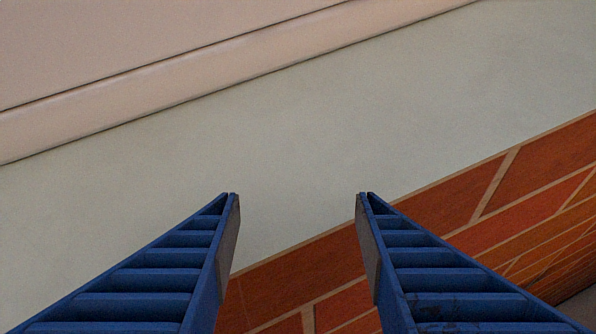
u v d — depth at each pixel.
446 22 0.251
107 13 0.166
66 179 0.192
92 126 0.201
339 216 0.171
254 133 0.203
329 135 0.199
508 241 0.325
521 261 0.416
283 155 0.193
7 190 0.190
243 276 0.164
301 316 0.233
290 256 0.170
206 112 0.215
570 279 0.799
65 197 0.186
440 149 0.190
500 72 0.220
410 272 0.086
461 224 0.240
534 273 0.520
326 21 0.217
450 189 0.193
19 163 0.200
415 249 0.094
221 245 0.097
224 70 0.211
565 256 0.532
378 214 0.119
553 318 0.074
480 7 0.259
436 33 0.245
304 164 0.189
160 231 0.171
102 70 0.182
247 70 0.217
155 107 0.209
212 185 0.185
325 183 0.182
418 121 0.201
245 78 0.221
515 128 0.195
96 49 0.174
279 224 0.170
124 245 0.168
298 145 0.196
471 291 0.087
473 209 0.229
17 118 0.182
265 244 0.165
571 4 0.255
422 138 0.194
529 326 0.071
